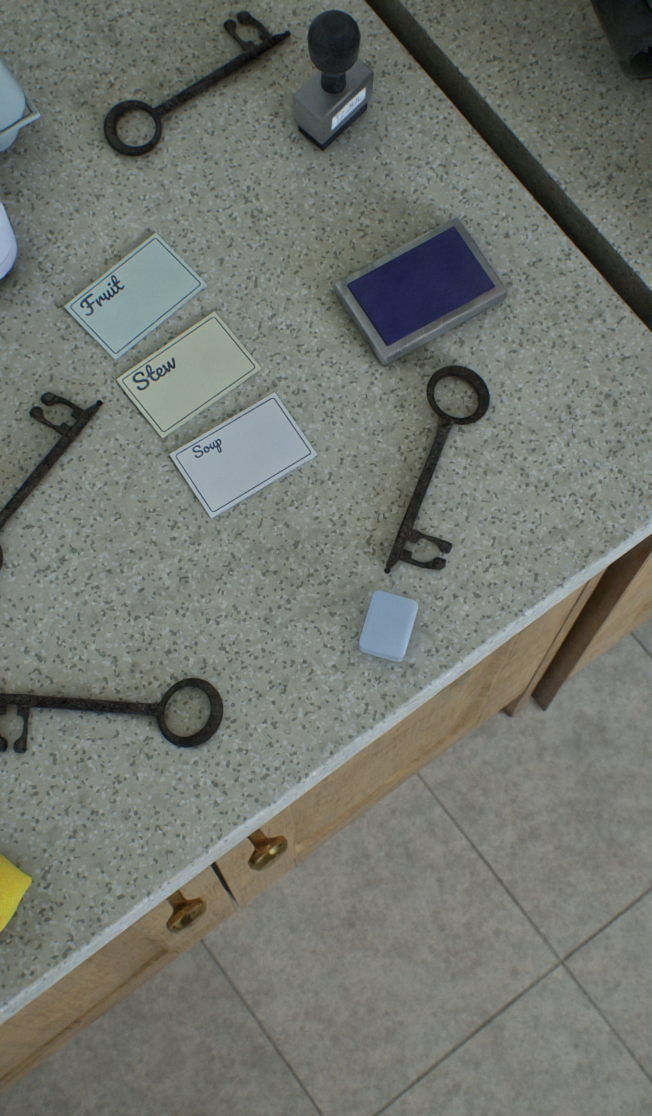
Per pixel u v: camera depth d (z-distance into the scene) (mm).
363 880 1760
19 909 857
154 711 884
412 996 1725
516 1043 1712
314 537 923
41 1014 1278
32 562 916
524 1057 1708
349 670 899
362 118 1007
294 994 1723
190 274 971
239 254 977
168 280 970
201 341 958
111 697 892
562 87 1016
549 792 1793
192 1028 1711
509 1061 1707
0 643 901
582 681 1833
